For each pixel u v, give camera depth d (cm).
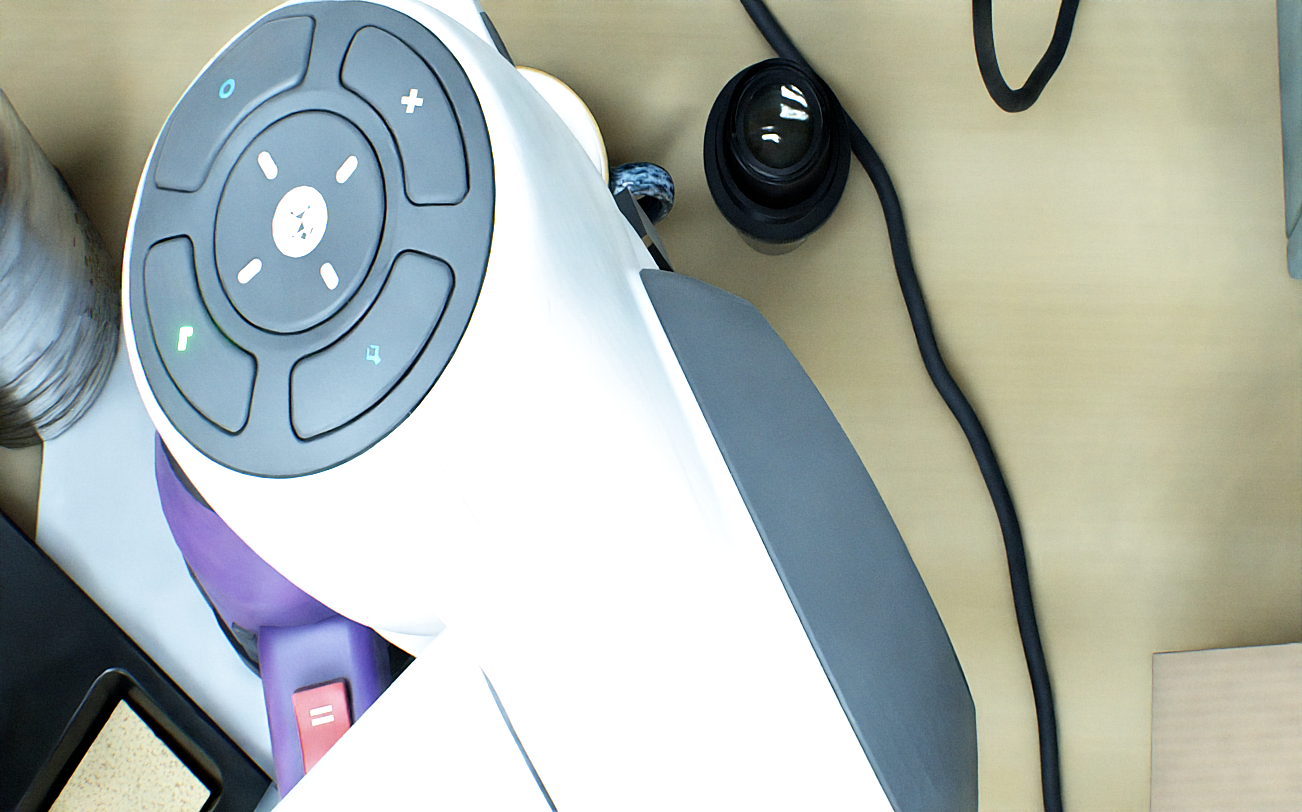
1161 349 91.9
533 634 45.2
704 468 46.9
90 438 90.4
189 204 45.9
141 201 46.8
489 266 44.5
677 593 45.6
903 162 93.4
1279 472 90.9
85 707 85.7
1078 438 91.1
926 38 94.6
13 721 85.5
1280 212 93.2
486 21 61.9
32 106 93.5
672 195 88.8
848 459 48.2
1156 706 82.4
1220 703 81.3
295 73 46.1
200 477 45.5
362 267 44.6
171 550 89.5
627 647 45.4
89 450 90.3
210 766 85.3
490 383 44.5
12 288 81.7
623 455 45.7
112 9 94.4
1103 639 89.4
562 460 45.1
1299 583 90.0
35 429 89.3
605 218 50.0
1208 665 81.8
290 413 44.8
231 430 44.7
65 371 87.7
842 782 45.8
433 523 44.7
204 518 75.7
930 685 47.3
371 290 44.5
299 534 45.7
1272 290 92.5
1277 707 80.3
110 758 85.9
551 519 45.1
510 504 44.9
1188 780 81.3
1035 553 90.1
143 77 93.8
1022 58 94.4
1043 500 90.6
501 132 45.4
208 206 45.8
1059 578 89.9
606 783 45.4
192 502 75.2
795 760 45.6
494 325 44.4
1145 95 94.2
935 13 94.8
